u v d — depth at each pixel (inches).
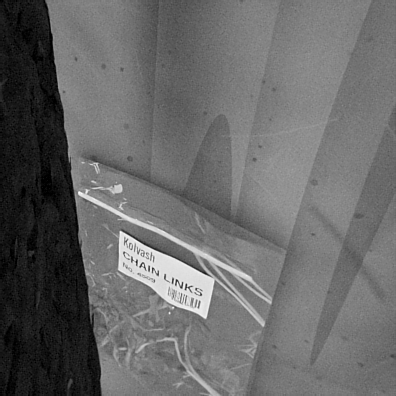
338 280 8.37
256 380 10.78
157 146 8.97
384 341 8.51
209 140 8.30
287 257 8.69
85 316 2.04
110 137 9.49
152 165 9.28
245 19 6.95
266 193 8.24
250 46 7.11
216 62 7.51
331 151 7.29
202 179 8.81
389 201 7.24
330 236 8.03
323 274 8.47
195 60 7.68
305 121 7.26
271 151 7.79
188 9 7.32
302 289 8.87
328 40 6.54
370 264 7.91
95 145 9.81
